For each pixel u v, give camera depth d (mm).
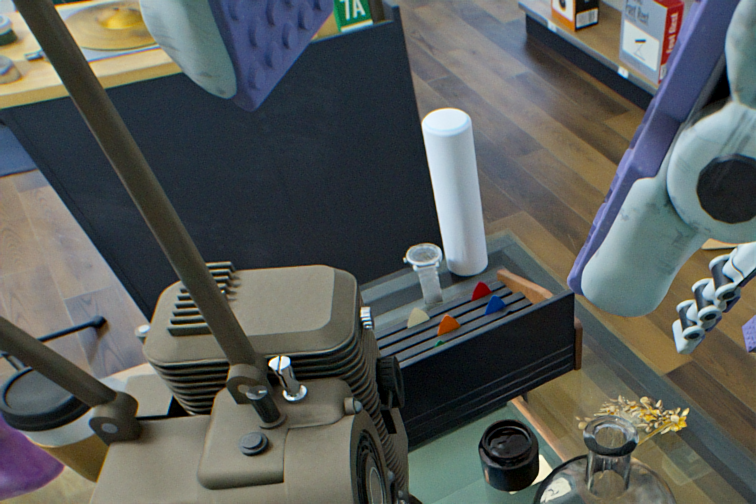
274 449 300
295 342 319
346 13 1585
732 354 2042
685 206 72
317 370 331
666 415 614
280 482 297
